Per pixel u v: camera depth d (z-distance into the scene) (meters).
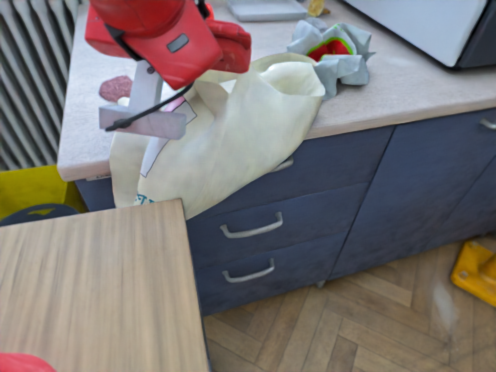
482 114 0.717
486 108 0.663
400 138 0.682
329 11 0.924
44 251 0.381
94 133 0.494
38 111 1.134
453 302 1.180
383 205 0.866
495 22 0.611
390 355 1.040
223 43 0.361
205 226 0.678
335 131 0.564
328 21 0.894
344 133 0.614
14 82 1.084
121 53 0.415
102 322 0.328
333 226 0.858
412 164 0.769
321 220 0.815
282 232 0.795
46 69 1.049
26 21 0.941
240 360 1.007
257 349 1.032
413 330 1.101
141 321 0.331
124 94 0.558
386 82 0.661
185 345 0.317
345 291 1.188
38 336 0.315
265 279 0.951
